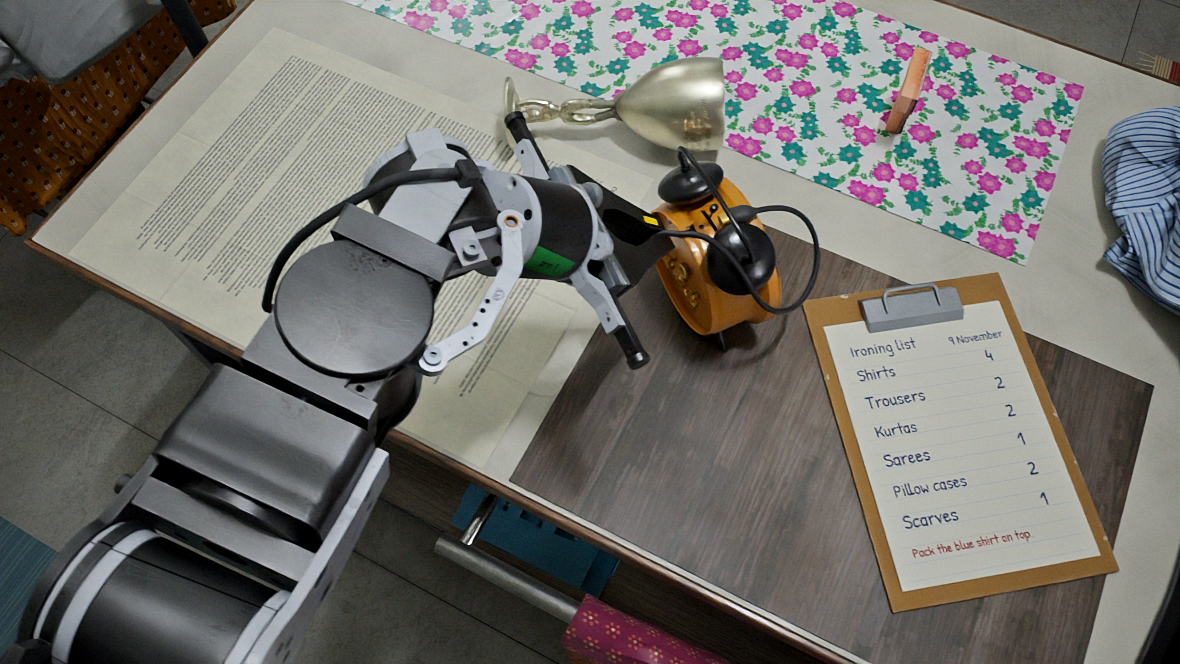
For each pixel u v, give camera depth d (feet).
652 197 2.515
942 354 2.260
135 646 0.969
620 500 2.114
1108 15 6.125
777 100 2.666
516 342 2.310
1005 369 2.239
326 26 2.835
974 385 2.220
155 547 1.048
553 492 2.125
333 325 1.151
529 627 4.313
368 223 1.217
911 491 2.099
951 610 1.987
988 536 2.047
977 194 2.503
